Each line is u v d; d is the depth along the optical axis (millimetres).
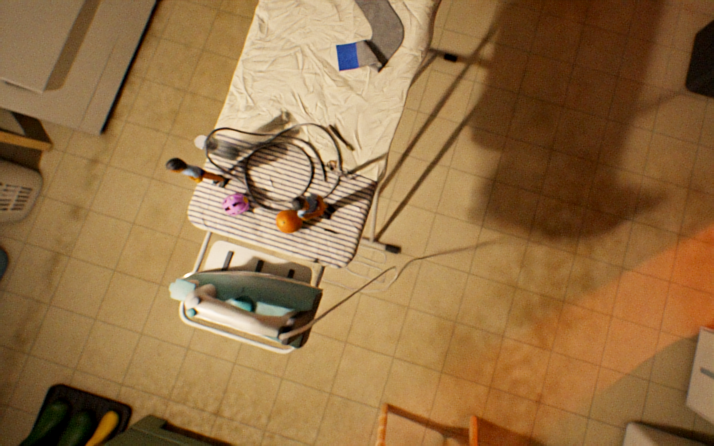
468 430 1515
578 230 1621
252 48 770
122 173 1652
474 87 1705
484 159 1662
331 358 1551
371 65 762
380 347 1556
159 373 1542
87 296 1582
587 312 1576
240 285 656
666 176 1653
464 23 1746
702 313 1576
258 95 761
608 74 1714
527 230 1621
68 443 1440
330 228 726
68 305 1577
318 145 746
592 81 1710
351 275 1595
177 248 1609
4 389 1533
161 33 1738
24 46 1261
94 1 1462
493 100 1698
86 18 1451
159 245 1610
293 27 780
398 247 1611
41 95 1376
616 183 1648
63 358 1549
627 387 1537
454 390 1535
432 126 1681
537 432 1514
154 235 1616
